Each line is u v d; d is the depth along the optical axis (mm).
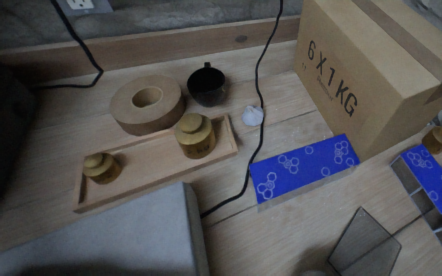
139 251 282
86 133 459
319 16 482
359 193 467
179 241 295
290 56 721
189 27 613
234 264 360
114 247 281
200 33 607
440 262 408
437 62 401
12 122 406
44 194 381
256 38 702
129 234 292
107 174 385
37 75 504
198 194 418
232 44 677
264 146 503
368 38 418
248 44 704
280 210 422
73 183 398
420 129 574
